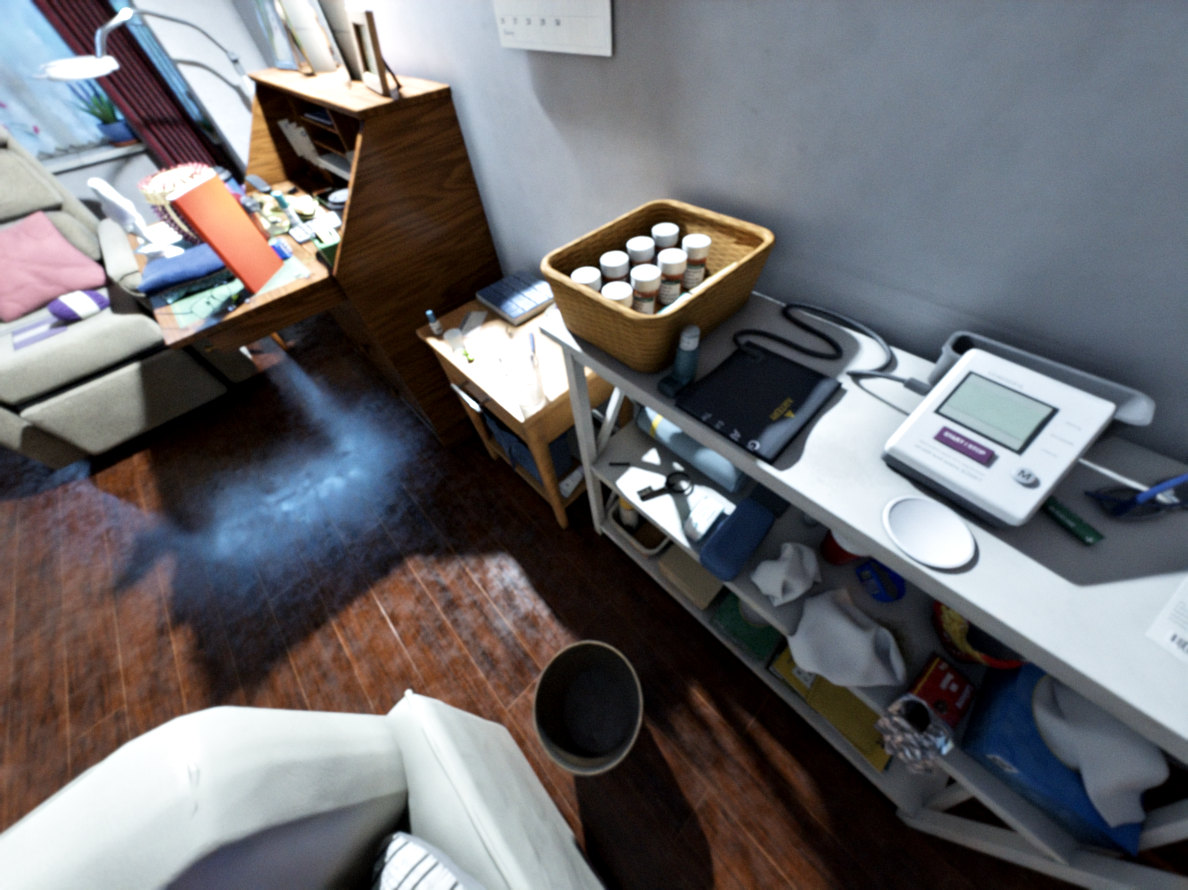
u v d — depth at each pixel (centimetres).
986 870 77.2
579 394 73.9
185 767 27.6
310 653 110.7
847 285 55.4
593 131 71.2
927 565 35.7
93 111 187.3
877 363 52.1
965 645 59.8
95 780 27.0
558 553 123.9
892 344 55.8
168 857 24.7
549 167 85.1
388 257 100.5
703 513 80.8
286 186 138.3
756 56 47.5
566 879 54.1
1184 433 40.4
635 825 84.6
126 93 181.3
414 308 112.6
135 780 26.7
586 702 99.0
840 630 65.0
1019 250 41.2
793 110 48.0
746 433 45.2
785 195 54.3
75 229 154.7
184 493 149.2
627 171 71.0
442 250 109.2
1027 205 38.9
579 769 74.0
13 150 143.5
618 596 114.5
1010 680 57.3
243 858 27.1
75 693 108.6
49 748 101.0
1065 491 39.1
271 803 29.7
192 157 206.7
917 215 45.4
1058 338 43.0
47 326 141.5
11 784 96.9
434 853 40.9
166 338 83.1
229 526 138.6
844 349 54.2
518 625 111.5
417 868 38.8
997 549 36.1
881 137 43.7
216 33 165.8
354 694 103.7
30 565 134.6
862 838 81.1
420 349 121.0
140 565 131.6
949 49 36.7
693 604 104.5
